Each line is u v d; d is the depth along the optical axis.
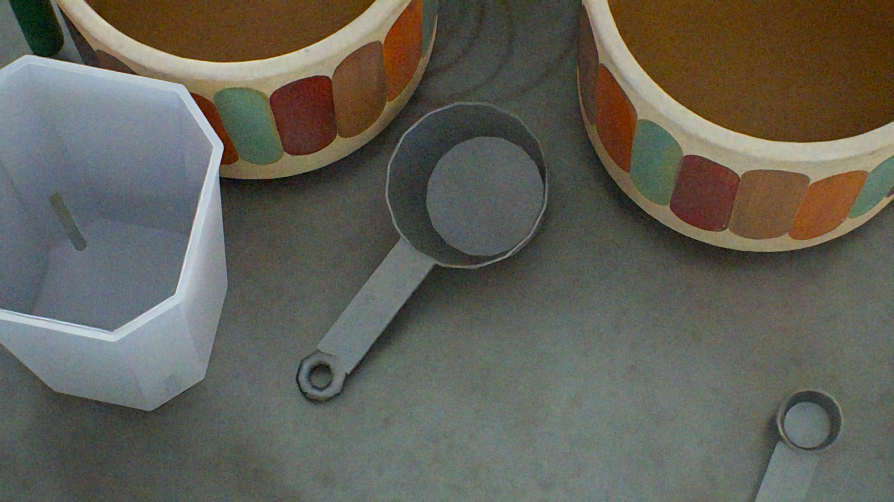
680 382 0.937
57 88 0.842
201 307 0.873
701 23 0.969
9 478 0.924
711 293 0.949
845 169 0.845
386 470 0.925
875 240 0.957
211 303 0.904
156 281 0.949
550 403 0.934
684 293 0.949
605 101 0.886
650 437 0.929
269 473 0.925
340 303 0.948
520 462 0.926
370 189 0.964
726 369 0.939
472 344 0.942
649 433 0.930
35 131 0.869
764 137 0.952
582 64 0.911
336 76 0.866
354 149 0.951
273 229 0.959
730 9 0.971
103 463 0.926
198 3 0.972
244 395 0.935
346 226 0.959
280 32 0.968
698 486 0.923
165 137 0.863
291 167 0.940
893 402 0.934
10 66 0.826
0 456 0.927
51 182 0.908
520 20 0.990
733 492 0.922
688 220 0.922
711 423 0.931
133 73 0.860
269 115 0.878
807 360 0.940
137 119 0.853
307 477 0.924
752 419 0.932
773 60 0.963
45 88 0.844
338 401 0.935
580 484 0.923
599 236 0.957
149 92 0.828
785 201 0.874
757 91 0.959
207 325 0.906
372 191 0.964
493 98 0.978
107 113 0.854
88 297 0.947
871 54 0.964
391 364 0.940
